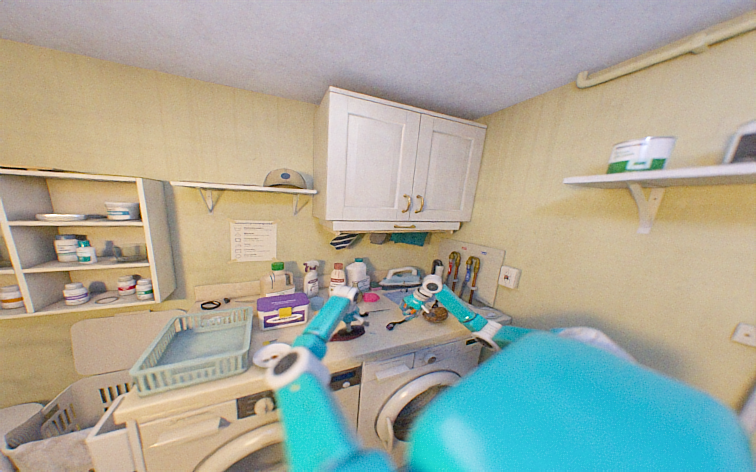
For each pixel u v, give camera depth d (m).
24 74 0.742
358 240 1.358
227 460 0.629
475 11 0.545
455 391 0.300
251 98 0.992
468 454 0.222
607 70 0.735
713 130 0.563
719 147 0.556
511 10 0.538
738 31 0.510
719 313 0.563
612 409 0.274
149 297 0.894
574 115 0.816
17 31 0.676
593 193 0.775
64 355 0.953
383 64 0.763
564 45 0.643
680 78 0.606
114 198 0.893
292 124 1.077
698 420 0.264
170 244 0.992
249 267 1.155
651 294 0.662
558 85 0.847
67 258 0.819
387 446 0.830
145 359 0.580
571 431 0.245
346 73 0.825
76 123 0.812
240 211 1.079
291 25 0.611
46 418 0.908
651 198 0.655
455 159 1.107
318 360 0.450
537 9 0.532
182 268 1.043
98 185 0.867
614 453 0.223
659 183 0.576
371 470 0.228
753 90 0.516
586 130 0.787
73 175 0.717
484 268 1.160
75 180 0.841
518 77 0.807
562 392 0.298
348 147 0.900
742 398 0.538
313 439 0.273
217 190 1.024
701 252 0.584
